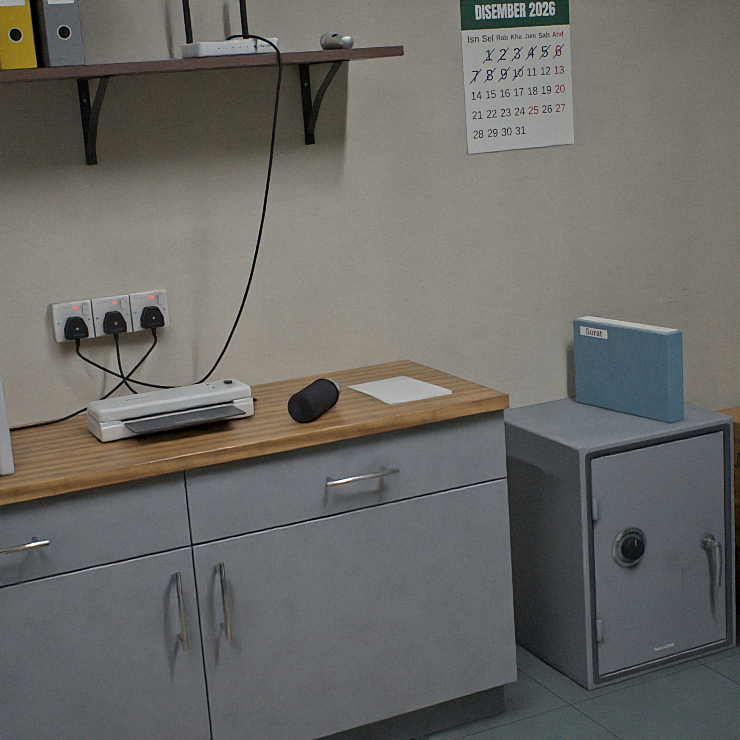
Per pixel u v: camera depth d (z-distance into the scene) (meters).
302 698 2.896
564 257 3.569
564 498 3.245
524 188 3.481
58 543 2.604
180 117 3.059
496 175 3.439
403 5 3.249
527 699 3.266
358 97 3.239
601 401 3.499
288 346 3.269
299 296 3.259
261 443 2.730
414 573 2.965
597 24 3.493
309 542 2.840
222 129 3.106
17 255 2.953
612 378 3.449
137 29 2.984
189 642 2.759
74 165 2.974
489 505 3.020
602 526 3.218
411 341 3.413
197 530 2.725
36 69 2.620
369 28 3.221
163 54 3.018
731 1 3.664
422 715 3.115
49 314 3.005
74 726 2.681
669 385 3.288
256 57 2.807
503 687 3.202
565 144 3.512
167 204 3.080
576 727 3.111
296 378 3.281
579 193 3.556
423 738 3.112
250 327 3.218
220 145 3.111
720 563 3.330
